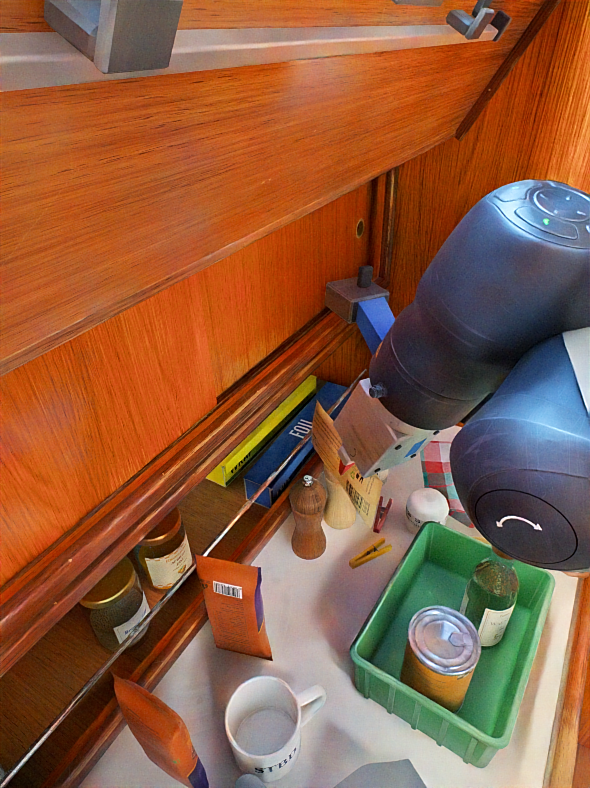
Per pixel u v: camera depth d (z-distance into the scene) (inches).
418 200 32.68
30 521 16.20
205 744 22.55
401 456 18.32
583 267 10.24
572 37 24.82
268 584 29.02
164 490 19.87
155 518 19.88
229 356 23.99
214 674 25.02
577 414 9.26
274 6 8.66
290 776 21.49
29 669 24.96
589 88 25.48
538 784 21.03
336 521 31.59
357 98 14.37
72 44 5.39
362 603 27.90
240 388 24.52
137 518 18.92
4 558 15.74
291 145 13.06
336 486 29.90
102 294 10.75
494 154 29.13
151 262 11.48
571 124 26.60
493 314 11.39
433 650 21.33
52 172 7.30
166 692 24.39
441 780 21.23
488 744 19.46
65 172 7.50
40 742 19.37
